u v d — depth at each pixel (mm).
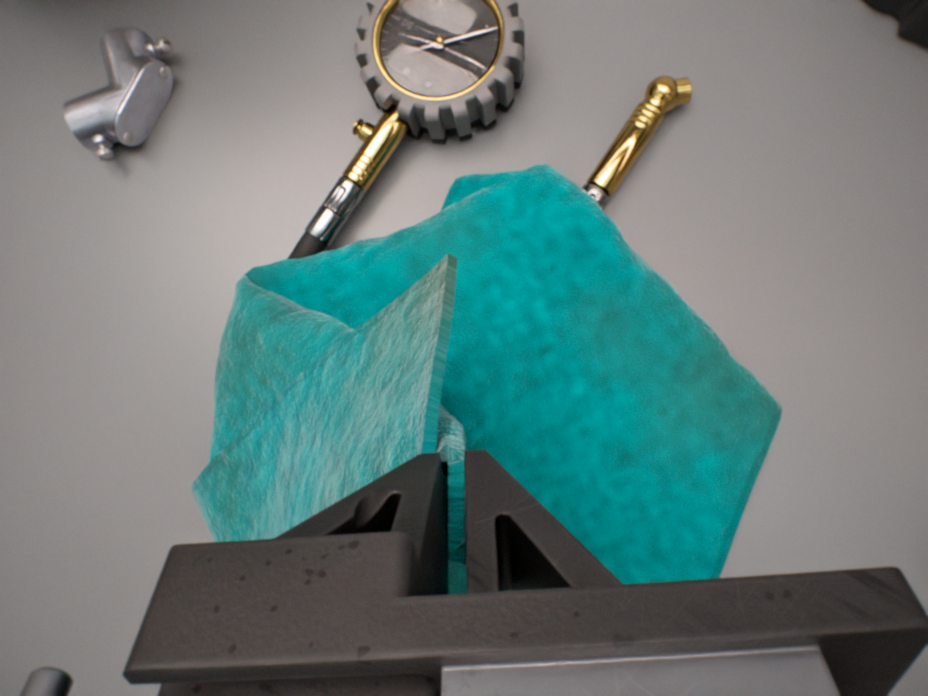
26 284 303
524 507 113
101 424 292
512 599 72
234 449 252
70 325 299
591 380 267
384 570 76
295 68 303
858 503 260
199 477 265
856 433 263
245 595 75
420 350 163
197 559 80
